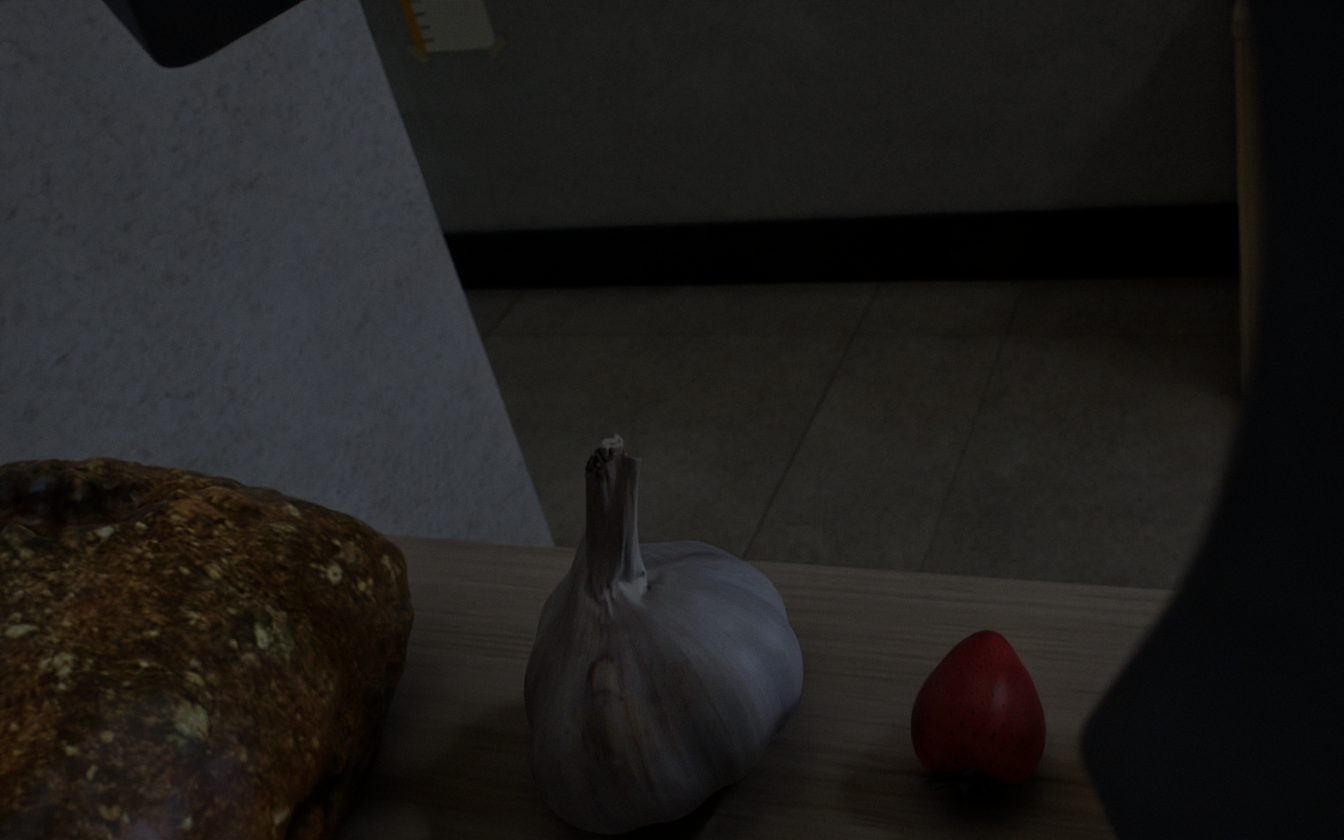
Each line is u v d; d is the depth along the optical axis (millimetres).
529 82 2133
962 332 1940
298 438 644
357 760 289
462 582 358
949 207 2002
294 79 634
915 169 1986
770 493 1749
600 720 253
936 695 259
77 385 532
